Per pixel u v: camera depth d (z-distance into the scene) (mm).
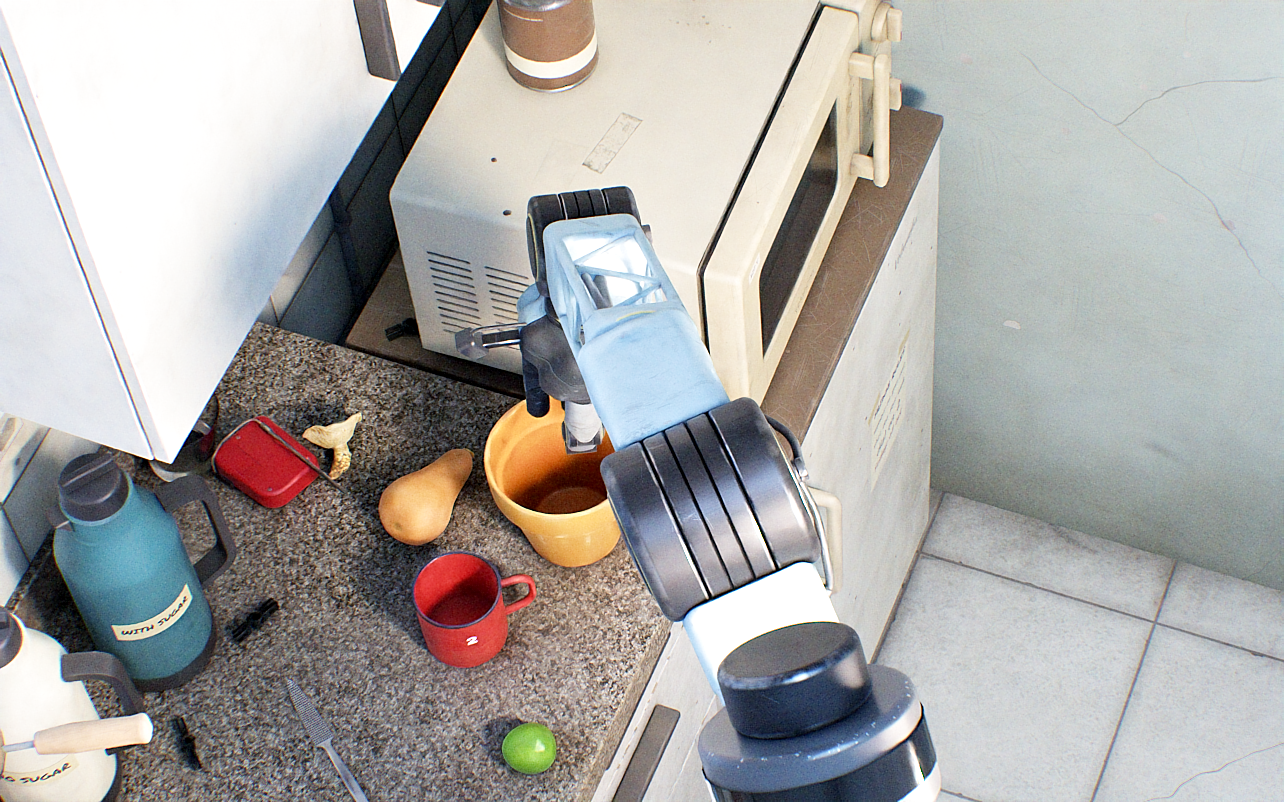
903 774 1229
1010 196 3099
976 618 3535
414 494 2566
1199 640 3493
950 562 3586
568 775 2462
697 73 2620
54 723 2320
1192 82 2830
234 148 1950
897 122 2910
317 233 2966
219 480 2670
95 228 1786
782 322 2688
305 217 2102
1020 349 3326
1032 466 3519
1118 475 3460
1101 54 2851
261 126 1981
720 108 2593
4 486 2384
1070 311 3226
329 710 2516
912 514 3434
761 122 2580
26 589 2530
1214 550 3511
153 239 1870
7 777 2367
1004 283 3233
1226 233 3002
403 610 2572
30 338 1923
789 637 1265
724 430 1709
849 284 2792
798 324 2768
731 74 2616
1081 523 3581
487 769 2471
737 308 2509
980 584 3564
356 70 2113
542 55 2574
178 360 1961
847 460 2949
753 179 2542
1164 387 3274
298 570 2605
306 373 2737
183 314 1948
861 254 2813
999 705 3461
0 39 1626
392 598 2581
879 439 3084
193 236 1927
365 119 2157
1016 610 3538
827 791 1215
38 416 2020
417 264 2642
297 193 2075
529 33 2552
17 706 2292
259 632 2569
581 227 2069
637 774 2730
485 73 2638
